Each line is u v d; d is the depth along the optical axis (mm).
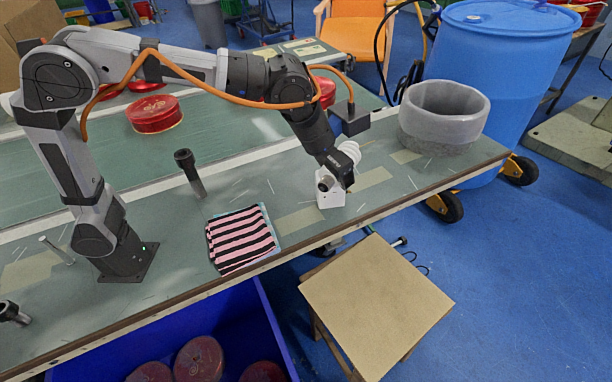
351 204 652
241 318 1192
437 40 1266
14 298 529
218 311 1074
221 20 3590
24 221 680
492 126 1245
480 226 1479
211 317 1078
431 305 739
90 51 292
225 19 3987
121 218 505
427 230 1480
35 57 270
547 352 1056
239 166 774
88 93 302
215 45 3691
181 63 325
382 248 870
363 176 717
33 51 267
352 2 2649
